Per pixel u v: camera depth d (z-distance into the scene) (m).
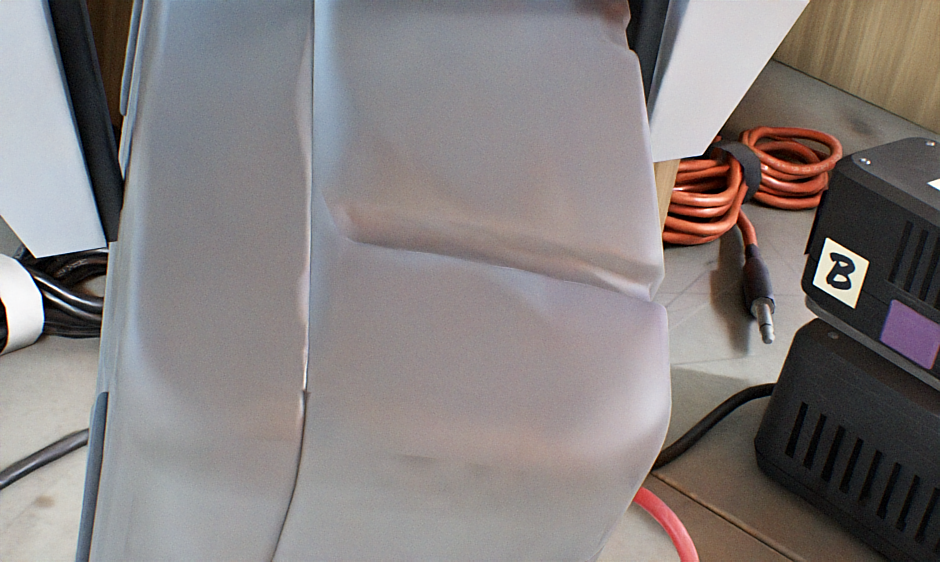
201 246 0.092
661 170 0.594
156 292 0.090
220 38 0.101
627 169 0.106
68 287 0.653
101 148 0.121
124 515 0.094
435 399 0.091
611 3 0.116
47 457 0.593
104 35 0.781
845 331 0.640
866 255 0.621
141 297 0.090
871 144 0.992
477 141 0.102
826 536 0.637
